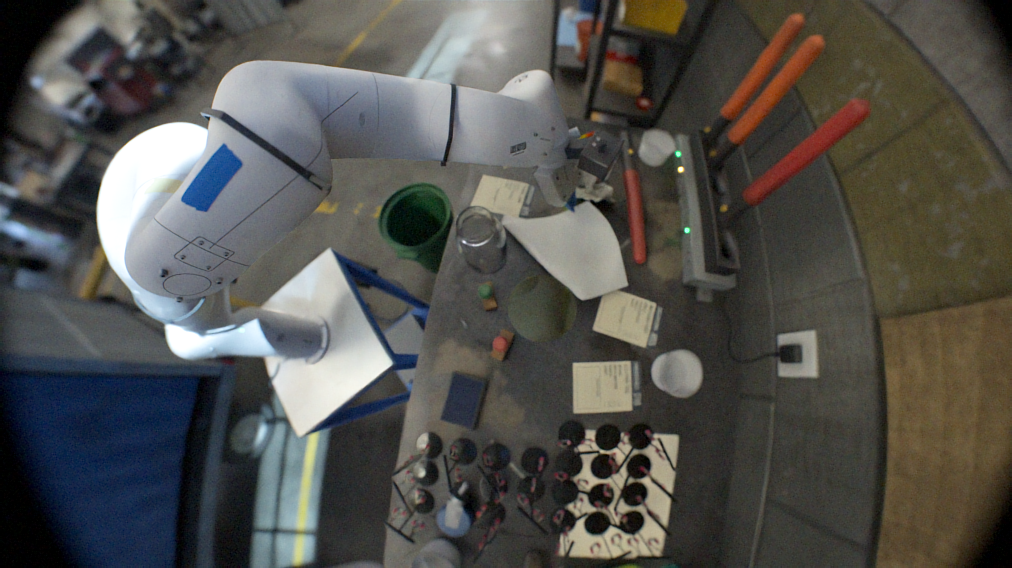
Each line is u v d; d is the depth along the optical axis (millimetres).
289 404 499
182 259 119
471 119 225
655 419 495
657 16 793
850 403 258
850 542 185
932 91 155
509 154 267
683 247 599
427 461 474
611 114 1258
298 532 1065
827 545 210
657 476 456
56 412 288
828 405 292
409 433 495
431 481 461
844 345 289
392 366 539
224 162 106
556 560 410
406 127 217
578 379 524
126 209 128
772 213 484
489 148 249
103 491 364
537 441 490
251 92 116
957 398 123
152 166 119
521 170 682
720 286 548
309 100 152
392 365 534
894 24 177
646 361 532
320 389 512
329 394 509
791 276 419
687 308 564
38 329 339
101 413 415
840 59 282
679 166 653
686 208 601
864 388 243
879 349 235
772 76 458
